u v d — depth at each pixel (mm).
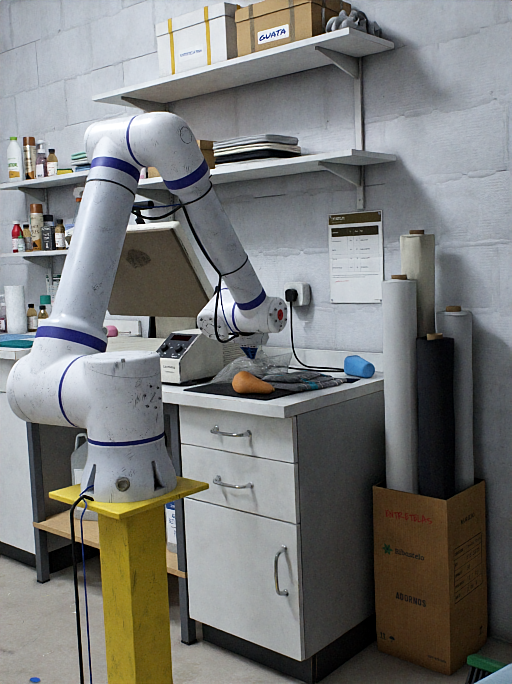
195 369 2478
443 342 2167
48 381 1632
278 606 2200
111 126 1821
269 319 2082
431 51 2361
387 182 2507
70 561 3154
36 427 2944
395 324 2240
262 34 2460
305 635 2174
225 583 2332
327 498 2226
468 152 2319
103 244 1755
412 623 2297
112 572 1631
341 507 2282
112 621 1650
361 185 2558
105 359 1543
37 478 2958
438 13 2333
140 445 1563
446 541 2193
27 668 2378
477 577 2343
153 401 1580
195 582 2420
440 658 2248
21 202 3871
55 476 3081
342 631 2314
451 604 2220
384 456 2453
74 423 1633
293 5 2373
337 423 2248
